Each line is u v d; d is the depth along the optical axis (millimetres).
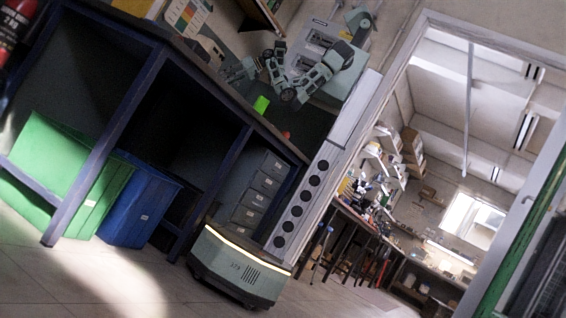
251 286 2288
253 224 3107
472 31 3125
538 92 4788
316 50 3338
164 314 1690
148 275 2025
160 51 1714
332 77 2461
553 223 2711
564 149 814
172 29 2640
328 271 5136
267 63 2513
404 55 3232
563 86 4678
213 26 2908
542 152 2718
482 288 2221
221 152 2926
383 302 6622
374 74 2530
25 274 1375
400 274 9637
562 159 809
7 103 1949
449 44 5151
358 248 9039
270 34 3450
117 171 1948
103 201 1967
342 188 6041
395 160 8324
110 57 2377
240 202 2822
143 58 2197
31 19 1830
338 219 7034
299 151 3018
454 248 9381
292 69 3361
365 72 2535
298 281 4233
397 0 3360
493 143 7320
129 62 2493
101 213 1991
